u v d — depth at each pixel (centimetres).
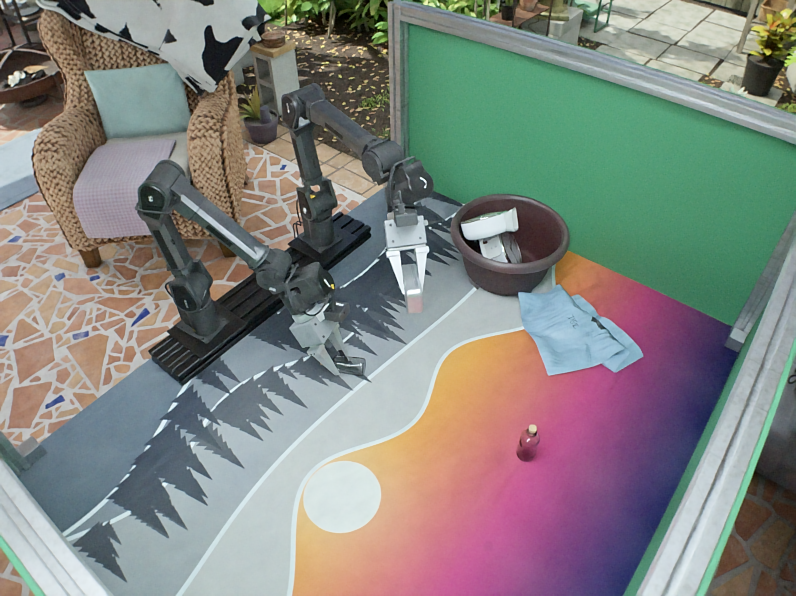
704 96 113.2
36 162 230.5
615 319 145.9
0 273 268.6
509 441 121.9
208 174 238.5
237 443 121.8
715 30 485.9
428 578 102.2
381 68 419.9
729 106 111.1
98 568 102.6
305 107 129.4
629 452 119.5
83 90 257.9
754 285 133.6
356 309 148.9
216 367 136.0
